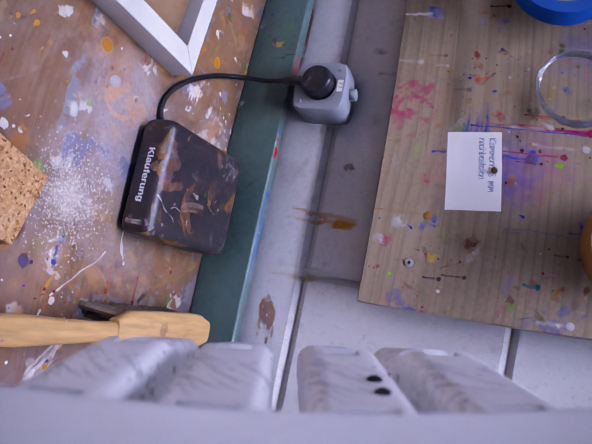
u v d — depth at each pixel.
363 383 0.071
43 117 0.374
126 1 0.401
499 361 0.495
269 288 0.609
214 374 0.072
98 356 0.076
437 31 0.567
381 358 0.118
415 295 0.509
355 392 0.066
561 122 0.458
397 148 0.553
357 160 0.605
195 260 0.611
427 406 0.075
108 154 0.450
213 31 0.577
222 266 0.607
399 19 0.628
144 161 0.467
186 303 0.603
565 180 0.478
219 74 0.593
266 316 0.602
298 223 0.615
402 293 0.515
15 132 0.352
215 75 0.585
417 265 0.516
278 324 0.594
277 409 0.575
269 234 0.626
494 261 0.488
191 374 0.071
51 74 0.374
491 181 0.506
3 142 0.314
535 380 0.476
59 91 0.385
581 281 0.451
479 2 0.556
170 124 0.467
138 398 0.071
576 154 0.479
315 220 0.612
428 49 0.566
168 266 0.561
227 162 0.561
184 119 0.552
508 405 0.060
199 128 0.581
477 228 0.501
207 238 0.546
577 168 0.475
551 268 0.465
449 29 0.562
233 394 0.063
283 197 0.630
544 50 0.514
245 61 0.656
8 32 0.330
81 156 0.419
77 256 0.430
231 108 0.641
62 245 0.412
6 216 0.325
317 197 0.617
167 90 0.516
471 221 0.505
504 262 0.484
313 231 0.610
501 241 0.489
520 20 0.532
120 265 0.485
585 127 0.450
